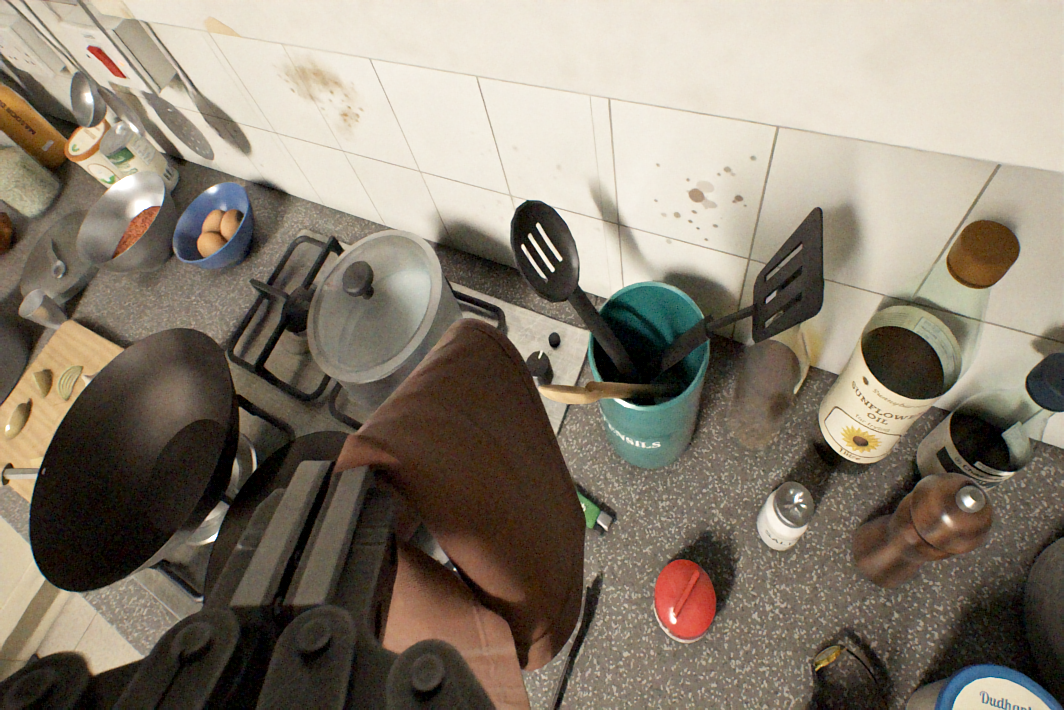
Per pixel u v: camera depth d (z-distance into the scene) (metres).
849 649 0.493
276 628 0.085
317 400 0.746
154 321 0.902
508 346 0.201
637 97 0.080
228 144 0.919
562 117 0.502
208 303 0.889
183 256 0.867
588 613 0.557
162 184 0.948
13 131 1.102
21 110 1.101
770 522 0.506
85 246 0.915
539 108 0.507
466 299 0.739
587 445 0.634
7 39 0.942
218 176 1.033
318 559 0.091
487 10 0.081
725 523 0.563
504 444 0.160
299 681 0.072
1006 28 0.053
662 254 0.585
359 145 0.715
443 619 0.127
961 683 0.393
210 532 0.693
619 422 0.524
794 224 0.467
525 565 0.138
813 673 0.481
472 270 0.787
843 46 0.061
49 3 0.834
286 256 0.862
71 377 0.853
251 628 0.084
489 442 0.152
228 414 0.693
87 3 0.775
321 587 0.086
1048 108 0.056
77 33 0.759
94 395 0.678
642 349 0.624
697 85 0.074
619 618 0.548
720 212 0.498
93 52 0.761
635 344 0.613
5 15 0.941
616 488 0.605
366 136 0.689
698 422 0.614
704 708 0.500
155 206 0.982
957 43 0.056
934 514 0.384
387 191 0.775
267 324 0.829
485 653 0.135
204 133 0.932
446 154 0.636
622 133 0.482
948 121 0.062
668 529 0.573
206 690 0.070
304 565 0.089
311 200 0.932
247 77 0.719
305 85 0.667
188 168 1.068
